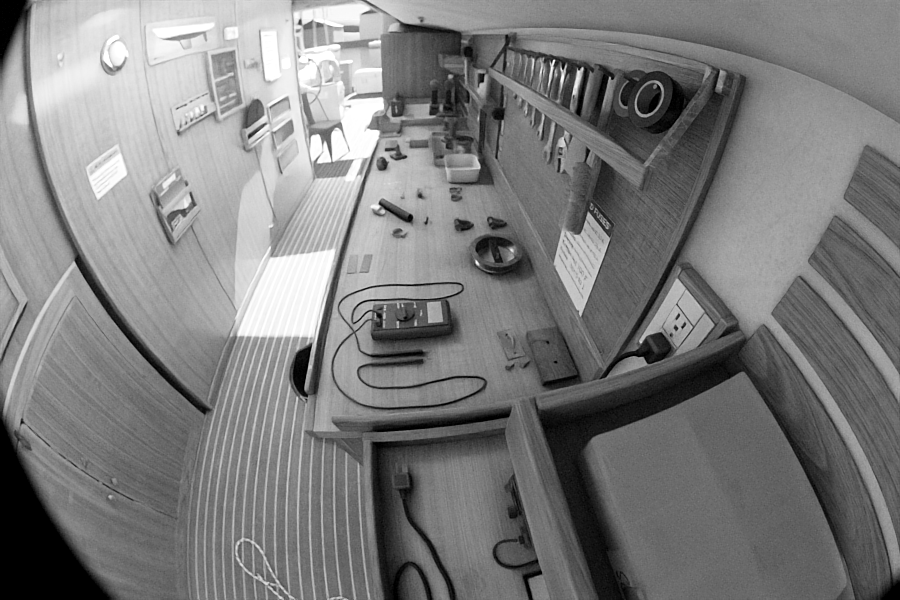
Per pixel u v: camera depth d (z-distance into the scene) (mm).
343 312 630
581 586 88
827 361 133
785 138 174
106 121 458
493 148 1164
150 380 672
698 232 289
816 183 152
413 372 538
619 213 414
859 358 105
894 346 77
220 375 1168
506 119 954
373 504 308
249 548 571
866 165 103
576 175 447
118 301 561
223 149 1363
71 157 308
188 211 1042
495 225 944
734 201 238
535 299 718
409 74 2129
